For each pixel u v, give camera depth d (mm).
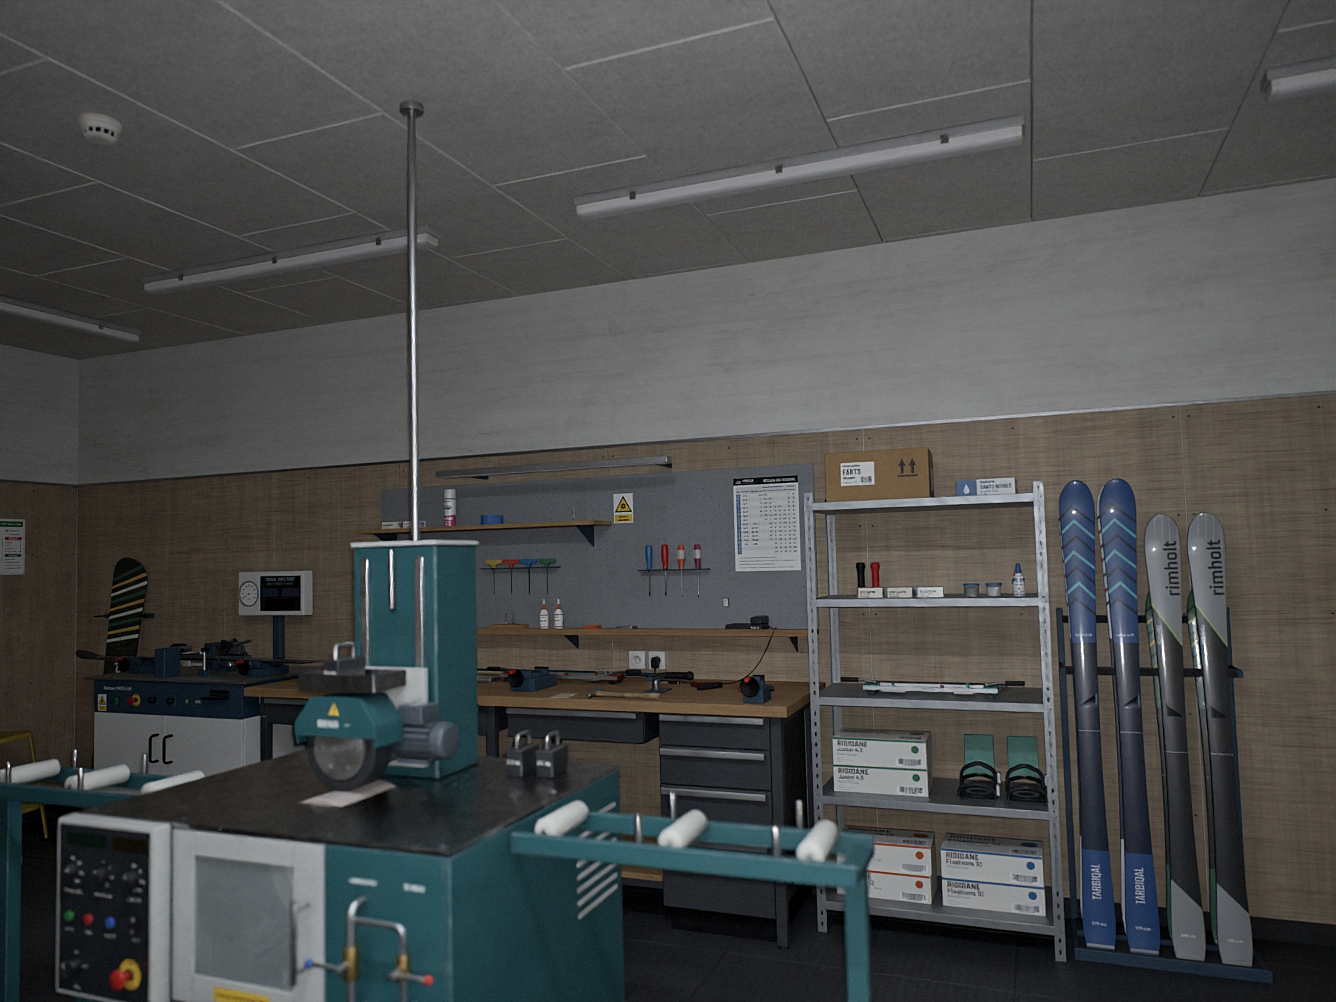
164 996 1972
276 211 3530
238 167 3137
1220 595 3360
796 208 3628
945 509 3842
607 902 2368
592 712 3735
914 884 3564
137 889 1975
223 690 4486
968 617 3865
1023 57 2561
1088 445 3727
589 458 4541
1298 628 3439
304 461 5190
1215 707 3313
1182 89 2761
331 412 5136
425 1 2241
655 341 4441
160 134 2887
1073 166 3295
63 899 2054
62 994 3224
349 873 1831
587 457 4546
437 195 3415
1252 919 3448
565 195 3444
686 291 4394
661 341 4429
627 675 4360
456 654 2440
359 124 2854
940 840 3866
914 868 3581
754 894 3494
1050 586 3755
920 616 3936
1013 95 2772
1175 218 3649
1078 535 3562
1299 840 3409
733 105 2792
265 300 4689
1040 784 3571
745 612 4203
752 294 4273
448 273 4328
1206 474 3571
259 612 5099
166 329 5201
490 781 2311
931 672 3909
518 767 2349
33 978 3358
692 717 3579
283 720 4352
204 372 5496
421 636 2363
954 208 3668
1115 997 3017
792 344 4193
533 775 2365
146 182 3239
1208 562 3390
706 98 2745
